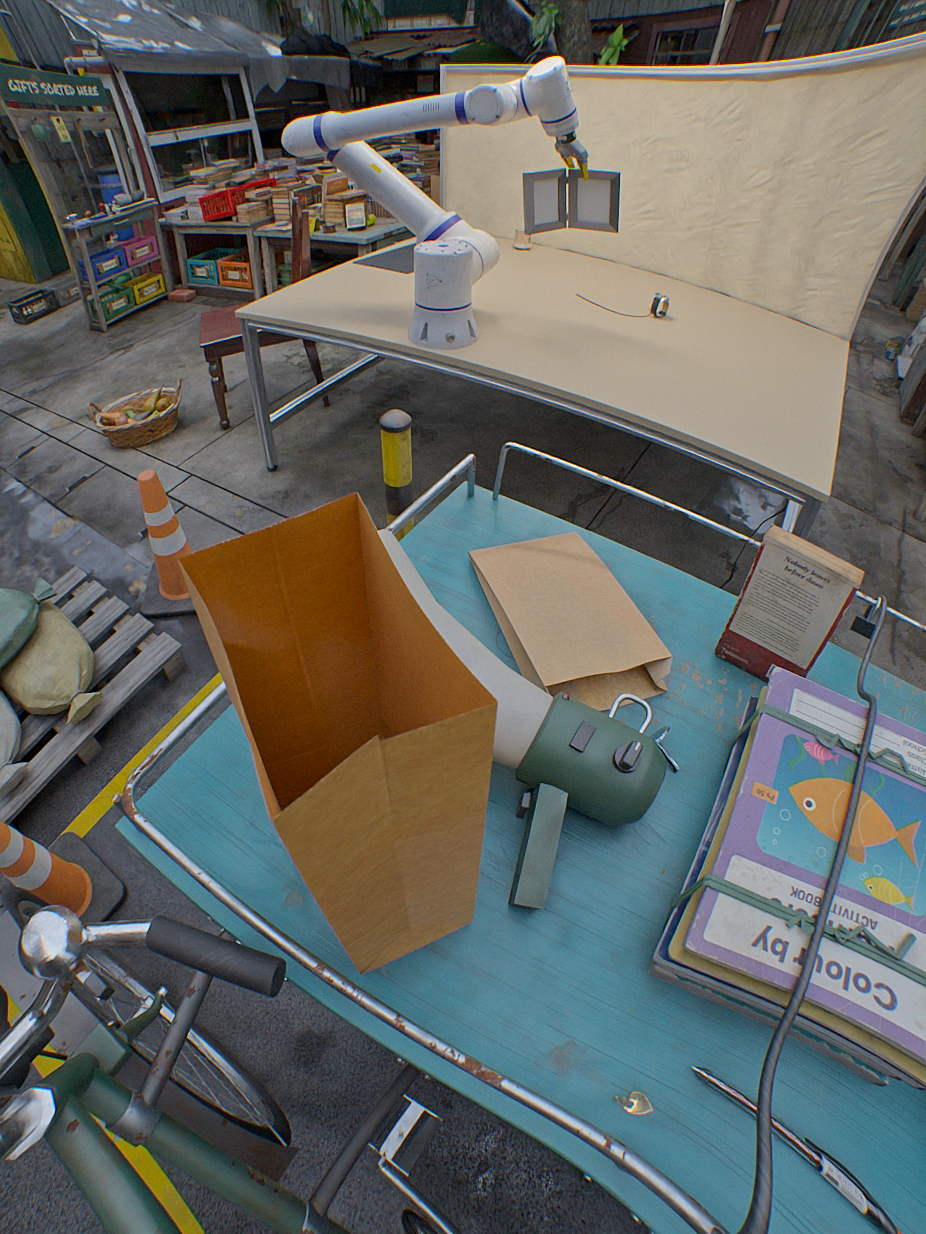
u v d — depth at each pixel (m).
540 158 2.206
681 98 1.788
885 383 3.382
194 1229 0.931
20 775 1.422
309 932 0.484
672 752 0.598
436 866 0.368
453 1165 0.991
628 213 2.185
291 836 0.239
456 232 1.619
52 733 1.658
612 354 1.691
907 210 1.647
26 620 1.580
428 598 0.554
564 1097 0.391
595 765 0.501
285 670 0.414
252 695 0.414
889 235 1.703
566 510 2.313
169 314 3.868
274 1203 0.588
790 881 0.404
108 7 3.888
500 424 2.707
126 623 1.831
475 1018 0.437
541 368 1.608
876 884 0.394
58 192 3.947
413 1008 0.443
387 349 1.760
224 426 2.696
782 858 0.417
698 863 0.467
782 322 2.049
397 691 0.420
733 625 0.637
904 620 0.608
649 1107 0.382
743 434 1.427
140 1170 0.977
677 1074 0.397
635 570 0.766
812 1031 0.391
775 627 0.602
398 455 1.291
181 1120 0.614
